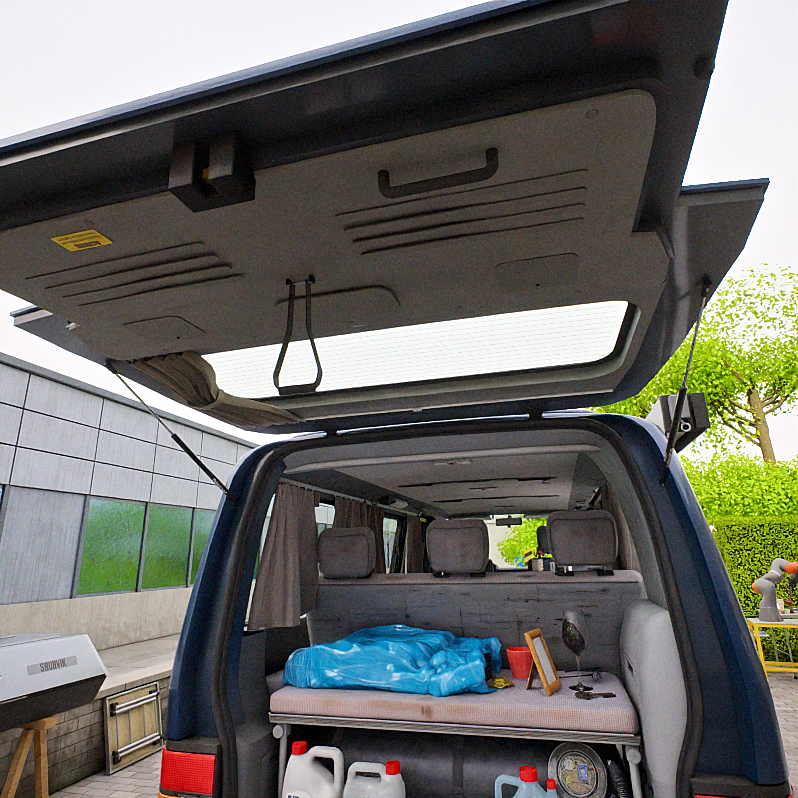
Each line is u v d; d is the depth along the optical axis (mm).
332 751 1733
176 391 1590
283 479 2223
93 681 3026
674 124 715
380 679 1835
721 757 1359
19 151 761
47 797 2779
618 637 2044
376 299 1100
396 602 2254
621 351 1464
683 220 929
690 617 1478
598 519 2065
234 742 1693
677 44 600
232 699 1780
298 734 1998
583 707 1592
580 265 1000
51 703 2788
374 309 1140
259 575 2081
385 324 1297
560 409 1805
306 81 645
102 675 3071
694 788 1308
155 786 3629
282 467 2091
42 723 2727
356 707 1754
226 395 1661
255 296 1109
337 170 737
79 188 816
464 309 1169
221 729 1686
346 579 2340
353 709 1754
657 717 1433
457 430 1865
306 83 644
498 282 1057
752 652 1375
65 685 2840
